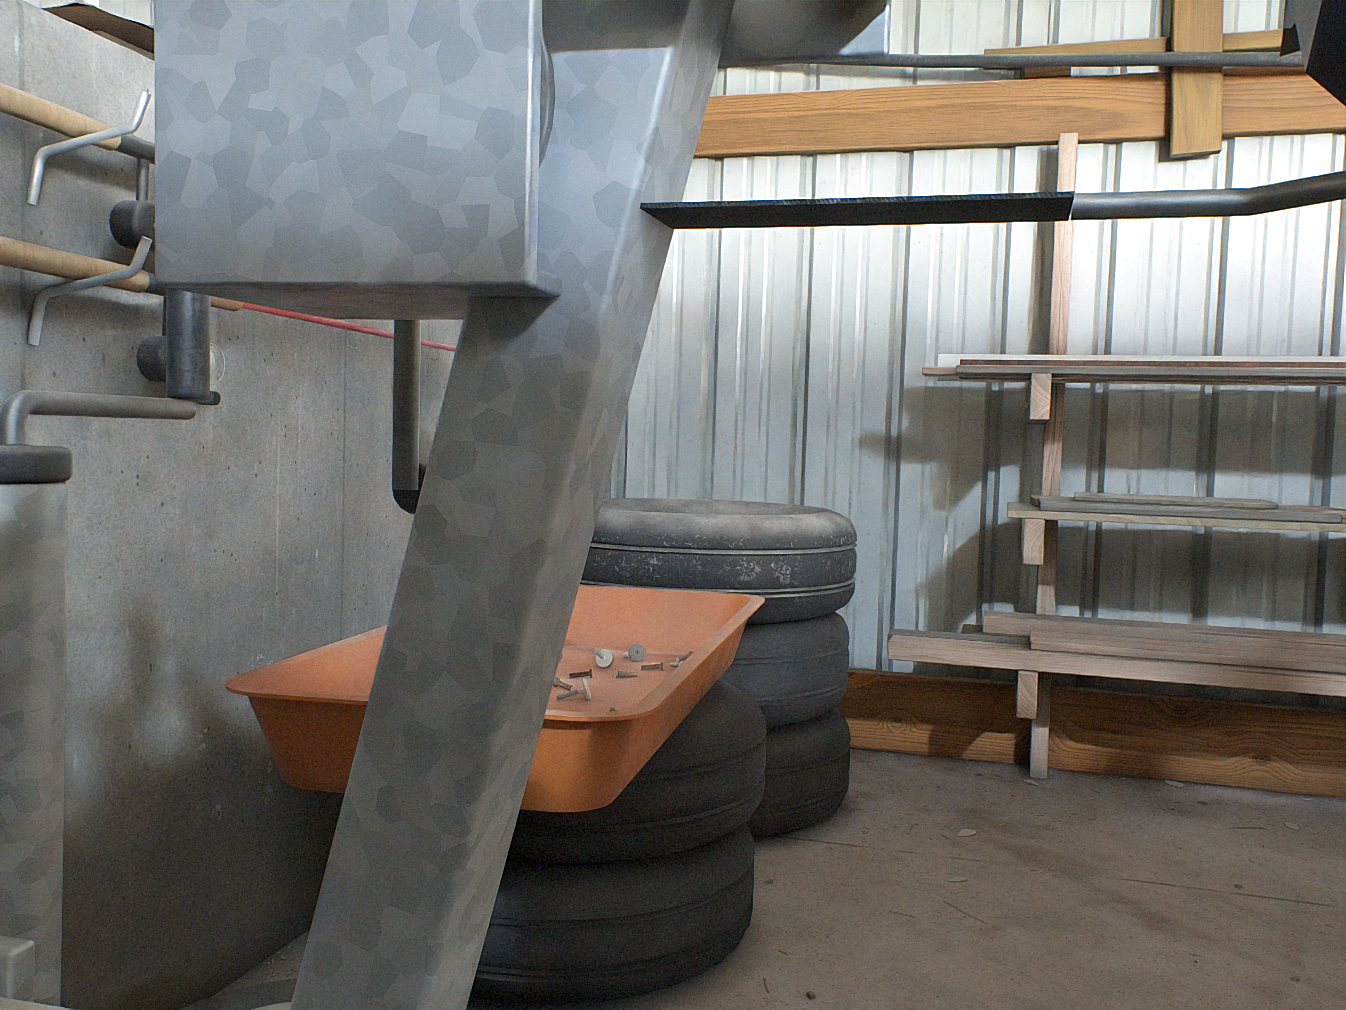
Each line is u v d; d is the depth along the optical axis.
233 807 1.606
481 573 0.494
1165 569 2.764
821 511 2.424
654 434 3.073
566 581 0.524
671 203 0.473
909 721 2.893
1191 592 2.761
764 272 2.980
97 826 1.368
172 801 1.488
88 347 1.322
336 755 1.240
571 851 1.542
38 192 1.238
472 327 0.491
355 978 0.518
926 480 2.899
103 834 1.378
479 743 0.498
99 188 1.329
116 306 1.360
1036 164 2.801
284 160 0.471
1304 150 2.655
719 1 0.496
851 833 2.306
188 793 1.517
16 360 1.230
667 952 1.586
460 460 0.495
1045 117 2.755
